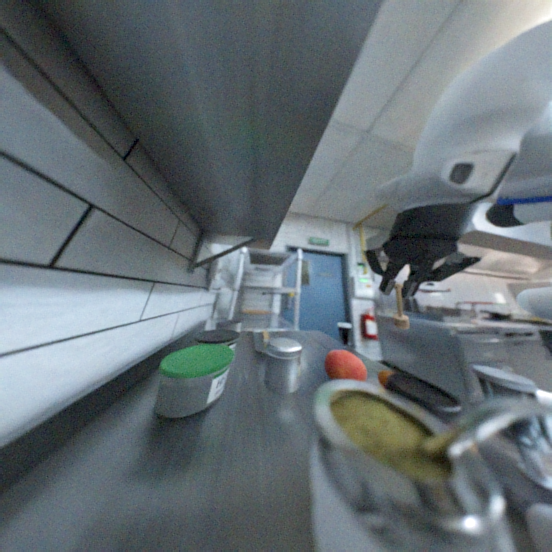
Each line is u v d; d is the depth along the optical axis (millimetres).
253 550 93
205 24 103
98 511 105
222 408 205
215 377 215
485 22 632
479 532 55
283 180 238
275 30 104
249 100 142
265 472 134
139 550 90
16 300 114
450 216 152
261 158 202
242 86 133
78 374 167
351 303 1883
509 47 113
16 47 98
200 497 115
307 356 401
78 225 146
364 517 64
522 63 110
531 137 142
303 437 169
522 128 124
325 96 136
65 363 153
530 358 1260
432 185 130
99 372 192
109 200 170
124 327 221
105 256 176
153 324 289
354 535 63
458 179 127
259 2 94
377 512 62
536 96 113
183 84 133
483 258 2403
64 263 139
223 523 103
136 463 135
